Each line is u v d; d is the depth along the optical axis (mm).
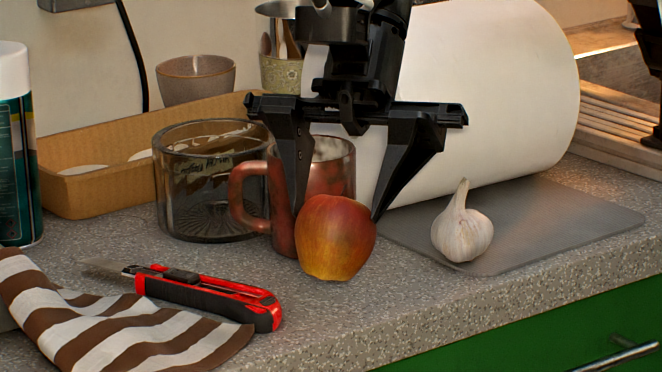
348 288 1427
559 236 1521
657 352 1635
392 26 1249
